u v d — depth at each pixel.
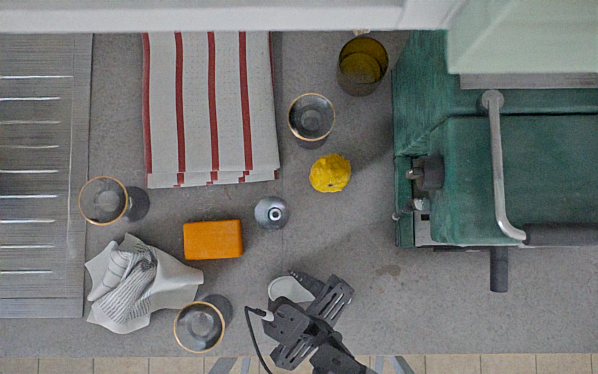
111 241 0.726
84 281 0.727
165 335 0.719
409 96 0.607
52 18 0.170
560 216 0.429
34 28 0.179
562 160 0.434
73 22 0.174
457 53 0.166
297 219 0.734
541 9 0.125
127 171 0.743
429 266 0.726
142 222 0.735
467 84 0.438
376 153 0.743
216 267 0.728
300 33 0.763
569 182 0.432
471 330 0.717
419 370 1.592
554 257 0.727
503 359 1.594
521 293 0.722
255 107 0.731
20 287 0.726
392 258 0.728
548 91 0.440
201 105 0.732
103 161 0.745
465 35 0.157
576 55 0.160
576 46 0.152
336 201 0.737
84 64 0.756
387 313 0.720
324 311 0.622
